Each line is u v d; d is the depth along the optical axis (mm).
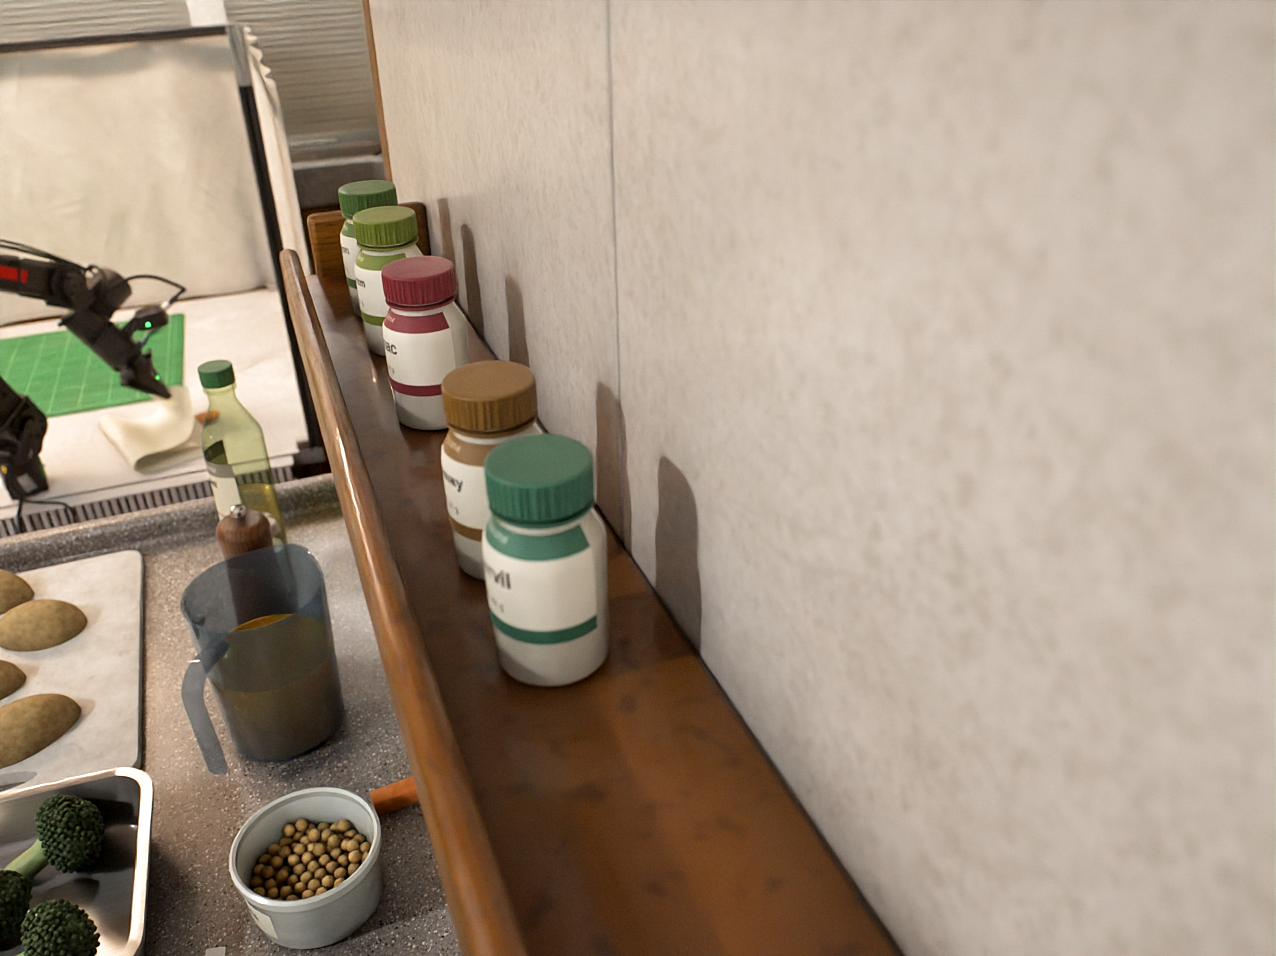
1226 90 149
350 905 642
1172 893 192
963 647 242
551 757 371
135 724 812
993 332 209
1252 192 148
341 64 2467
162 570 1016
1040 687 218
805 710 334
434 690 355
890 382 249
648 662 415
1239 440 159
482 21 547
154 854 714
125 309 2383
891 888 302
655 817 346
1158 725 187
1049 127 183
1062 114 180
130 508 1576
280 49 2403
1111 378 182
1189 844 186
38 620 892
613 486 490
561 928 310
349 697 852
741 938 306
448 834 301
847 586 290
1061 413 196
